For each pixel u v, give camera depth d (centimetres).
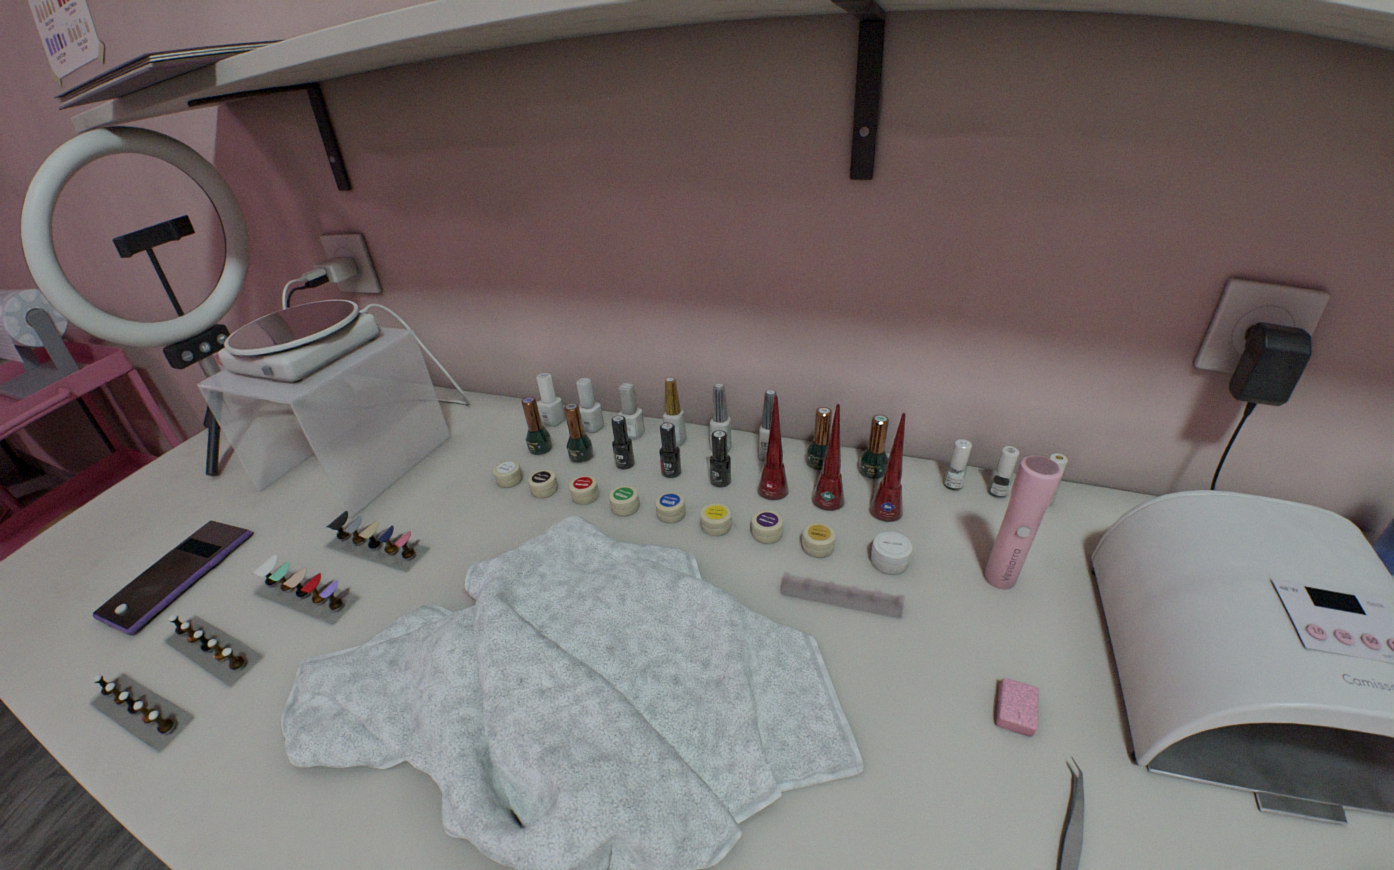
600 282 64.7
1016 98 41.4
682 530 55.3
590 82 52.2
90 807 102.0
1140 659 36.2
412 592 50.4
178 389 118.4
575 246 63.2
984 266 49.5
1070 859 29.4
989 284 50.2
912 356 56.7
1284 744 32.8
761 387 65.2
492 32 38.3
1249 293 41.6
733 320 61.6
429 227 68.7
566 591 42.6
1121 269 45.3
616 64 50.5
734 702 36.7
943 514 54.8
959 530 52.8
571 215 61.1
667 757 32.8
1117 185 42.1
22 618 48.9
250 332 56.4
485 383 81.0
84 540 58.9
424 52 46.6
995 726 37.0
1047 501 40.8
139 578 51.8
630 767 31.0
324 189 71.0
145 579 51.7
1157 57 36.3
